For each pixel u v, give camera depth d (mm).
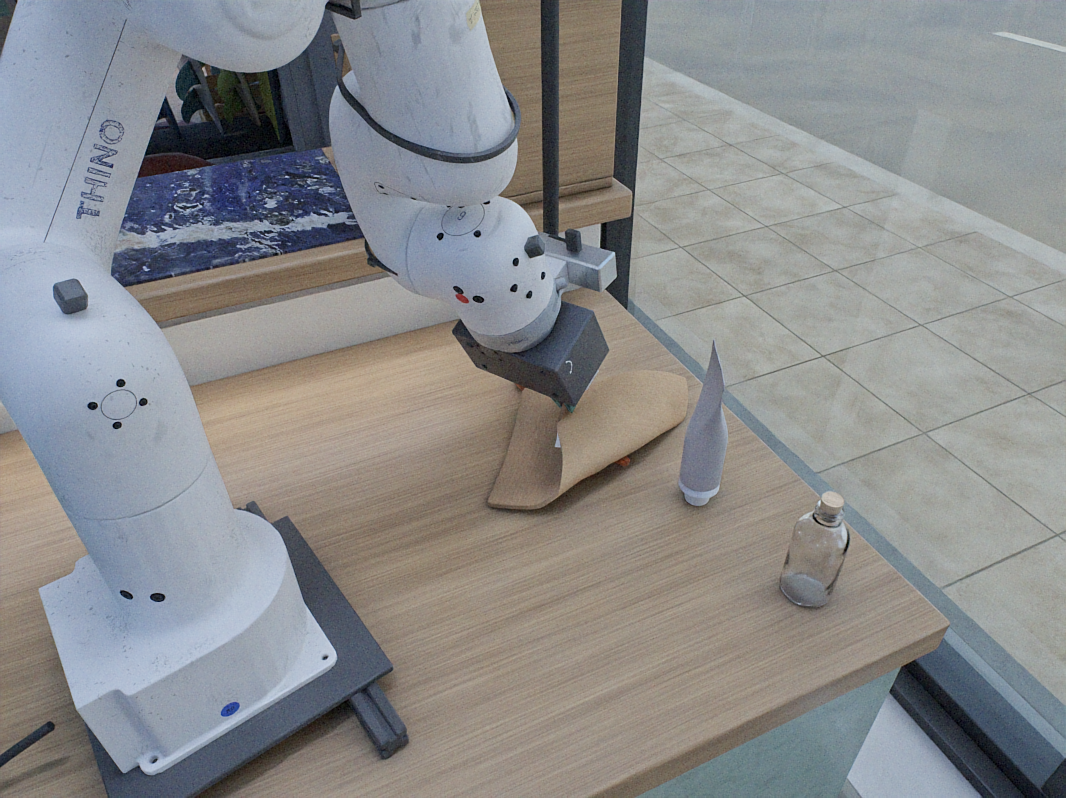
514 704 530
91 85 413
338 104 470
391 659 559
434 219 525
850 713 634
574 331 592
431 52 402
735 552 630
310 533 656
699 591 601
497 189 474
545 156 691
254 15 329
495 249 504
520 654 560
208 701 471
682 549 634
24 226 417
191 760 477
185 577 441
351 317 858
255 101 3676
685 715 521
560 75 745
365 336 880
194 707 466
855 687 567
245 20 328
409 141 439
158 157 2767
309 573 589
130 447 379
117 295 386
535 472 700
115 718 445
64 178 424
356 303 851
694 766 524
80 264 405
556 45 633
